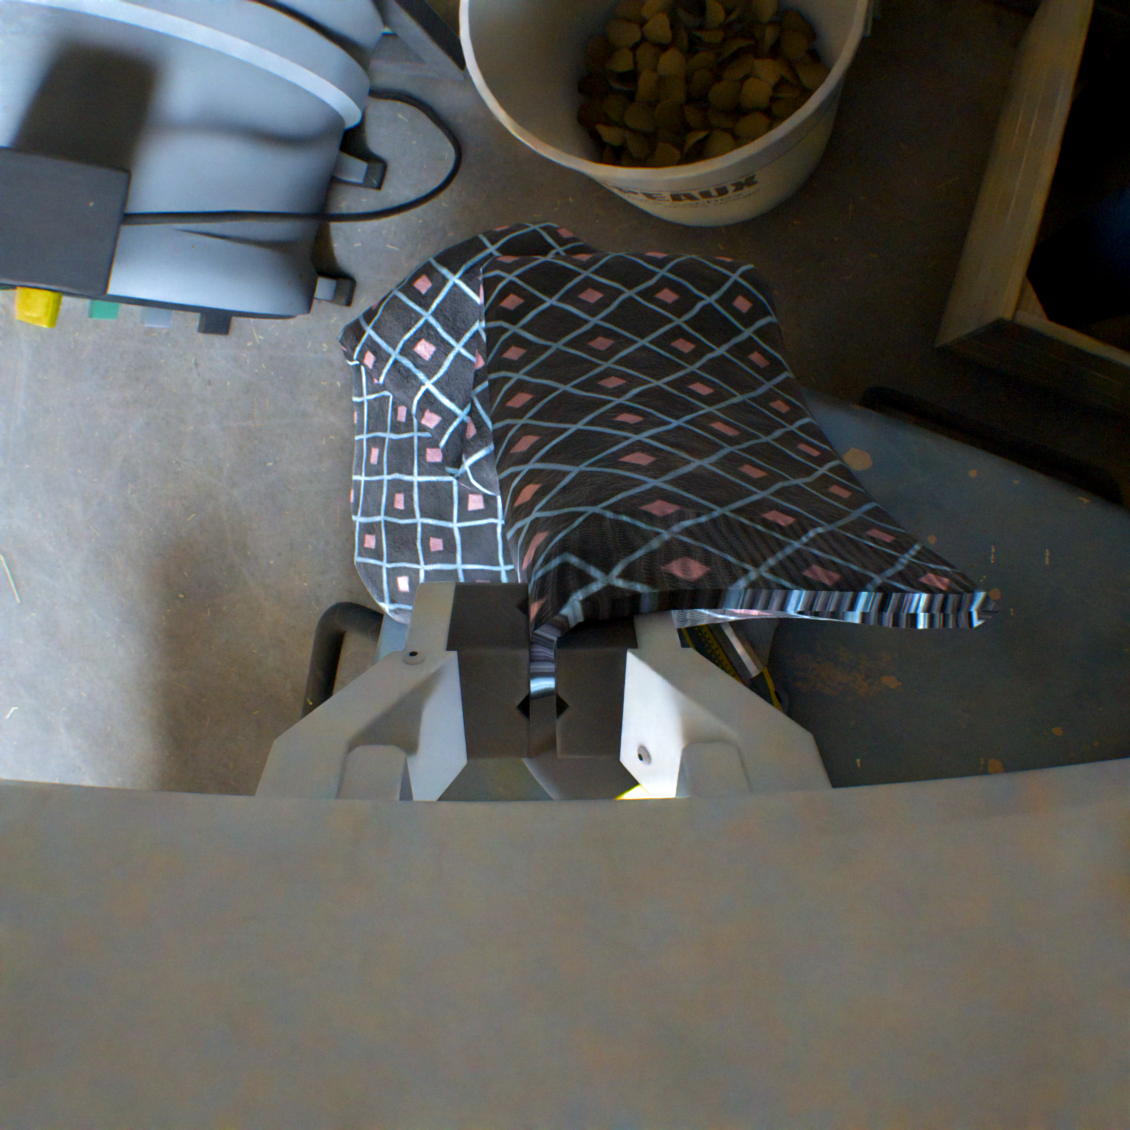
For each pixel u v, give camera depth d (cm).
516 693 9.7
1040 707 22.1
